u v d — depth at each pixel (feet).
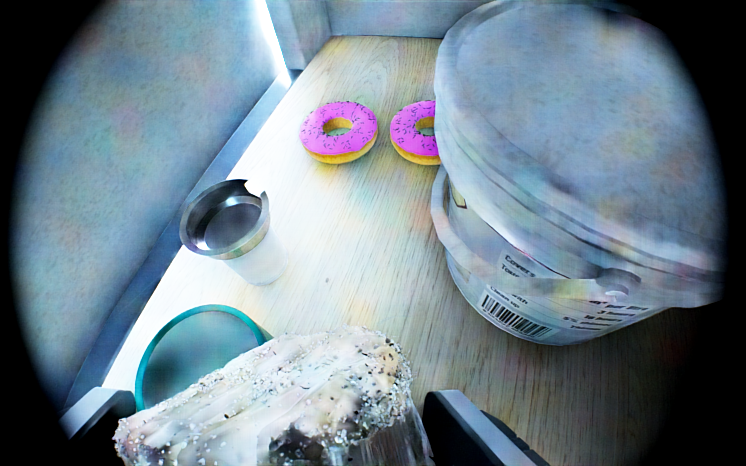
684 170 0.366
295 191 1.294
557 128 0.428
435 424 0.218
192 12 1.178
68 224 0.910
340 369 0.197
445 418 0.205
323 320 0.988
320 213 1.218
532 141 0.425
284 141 1.472
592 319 0.605
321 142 1.272
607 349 0.841
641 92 0.458
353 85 1.659
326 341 0.252
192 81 1.280
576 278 0.445
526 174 0.387
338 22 1.934
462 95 0.476
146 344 1.002
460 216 0.706
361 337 0.246
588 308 0.565
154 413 0.175
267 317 1.013
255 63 1.640
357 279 1.051
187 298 1.081
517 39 0.570
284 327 0.989
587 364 0.828
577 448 0.722
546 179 0.373
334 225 1.180
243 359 0.261
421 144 1.206
